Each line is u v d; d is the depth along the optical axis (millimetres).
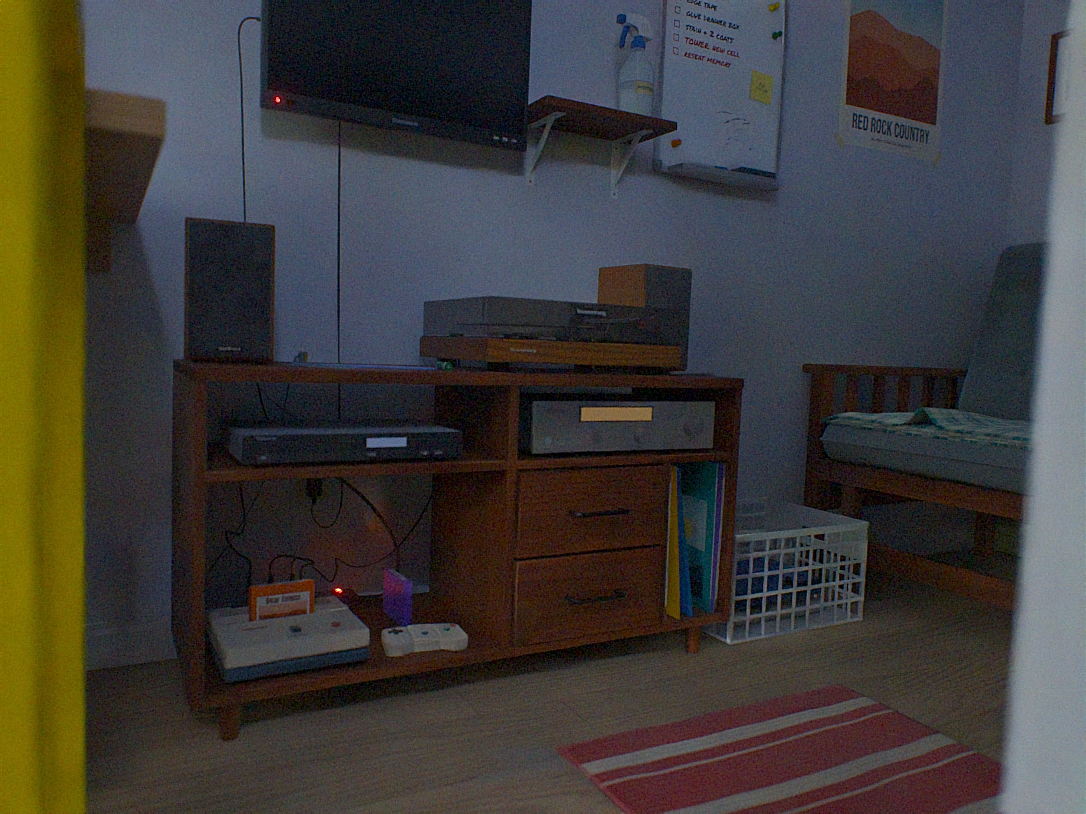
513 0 1712
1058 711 394
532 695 1459
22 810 267
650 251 2036
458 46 1662
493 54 1700
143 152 886
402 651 1385
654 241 2040
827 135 2298
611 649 1699
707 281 2132
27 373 258
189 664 1209
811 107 2260
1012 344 2364
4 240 253
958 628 1921
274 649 1266
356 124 1660
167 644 1554
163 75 1484
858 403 2448
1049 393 397
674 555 1629
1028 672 406
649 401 1574
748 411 2237
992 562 2578
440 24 1640
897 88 2417
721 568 1690
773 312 2252
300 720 1329
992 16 2605
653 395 1896
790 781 1186
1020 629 409
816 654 1716
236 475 1204
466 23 1666
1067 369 390
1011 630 1921
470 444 1563
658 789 1145
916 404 2578
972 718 1435
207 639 1372
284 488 1648
